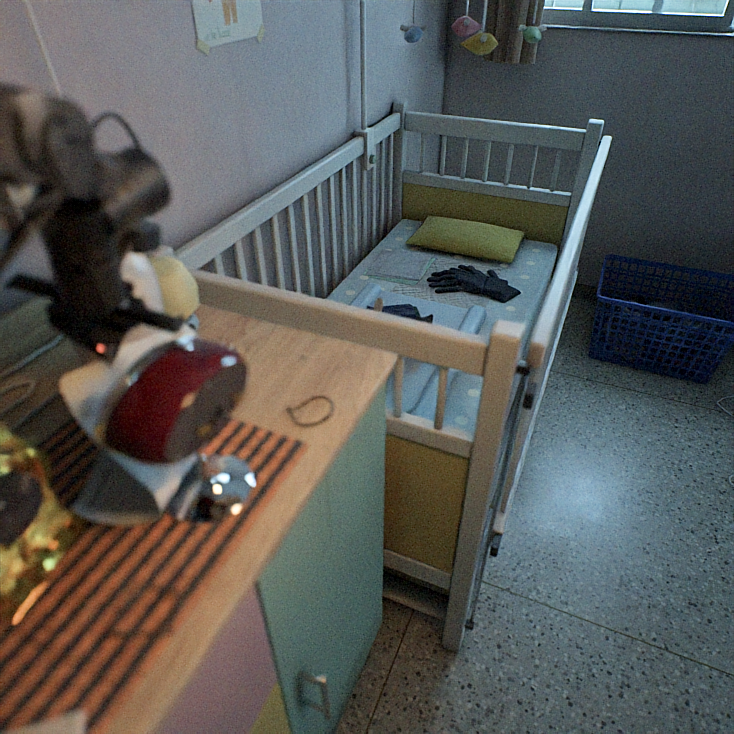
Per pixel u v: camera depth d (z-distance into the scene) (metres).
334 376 0.774
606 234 2.427
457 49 2.250
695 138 2.096
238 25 1.087
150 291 0.681
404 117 1.885
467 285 1.633
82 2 0.783
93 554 0.547
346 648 1.029
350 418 0.706
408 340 0.857
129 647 0.475
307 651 0.809
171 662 0.469
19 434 0.684
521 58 2.065
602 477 1.769
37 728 0.419
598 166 1.435
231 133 1.150
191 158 1.060
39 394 0.744
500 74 2.239
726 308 2.212
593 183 1.337
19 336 0.789
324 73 1.433
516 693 1.264
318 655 0.868
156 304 0.698
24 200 0.743
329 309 0.888
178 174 1.038
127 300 0.552
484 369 0.833
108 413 0.478
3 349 0.771
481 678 1.290
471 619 1.254
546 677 1.292
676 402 2.052
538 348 0.816
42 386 0.757
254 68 1.168
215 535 0.564
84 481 0.620
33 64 0.741
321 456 0.655
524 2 1.932
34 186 0.431
